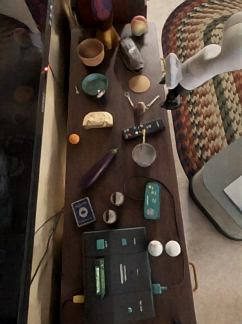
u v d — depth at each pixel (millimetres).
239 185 1039
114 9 1076
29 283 416
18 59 436
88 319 630
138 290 660
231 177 1064
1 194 350
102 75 971
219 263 1213
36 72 518
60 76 1111
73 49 1071
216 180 1064
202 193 1145
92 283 658
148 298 656
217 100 1556
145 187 797
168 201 795
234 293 1161
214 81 1608
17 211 393
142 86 966
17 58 433
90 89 977
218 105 1543
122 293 650
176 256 732
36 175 479
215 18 1816
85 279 667
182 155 1434
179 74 557
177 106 643
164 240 752
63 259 753
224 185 1053
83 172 854
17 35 439
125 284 659
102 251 686
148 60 1017
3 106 373
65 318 694
